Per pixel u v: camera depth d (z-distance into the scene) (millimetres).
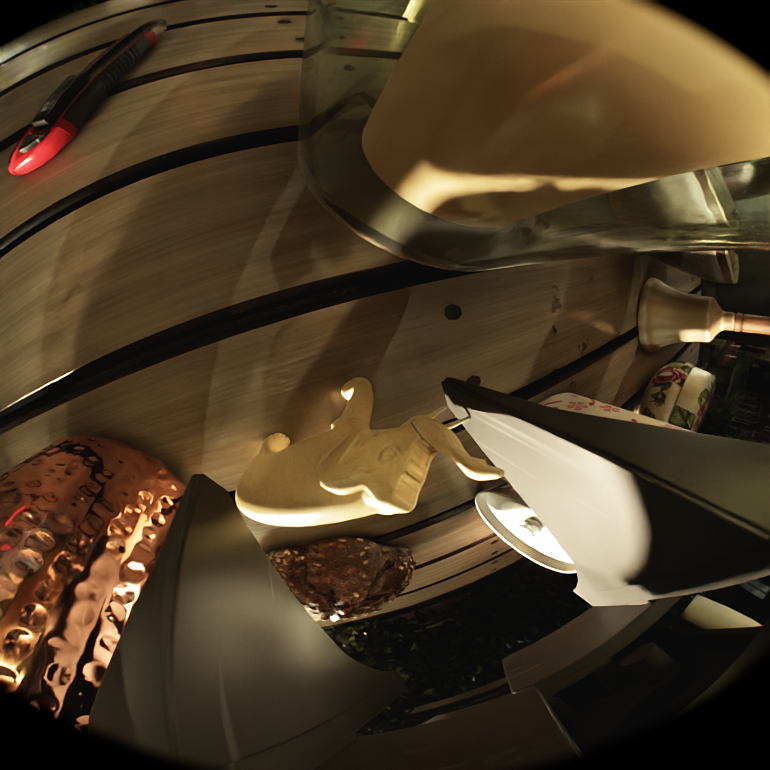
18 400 57
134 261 62
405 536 132
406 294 90
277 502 53
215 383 81
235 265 73
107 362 70
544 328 112
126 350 71
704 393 118
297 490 52
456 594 440
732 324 82
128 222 57
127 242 59
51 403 65
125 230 58
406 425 58
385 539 130
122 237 58
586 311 119
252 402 86
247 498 59
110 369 656
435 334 97
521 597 323
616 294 125
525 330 109
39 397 64
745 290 382
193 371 78
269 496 55
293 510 50
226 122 52
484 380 110
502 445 52
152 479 66
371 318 89
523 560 495
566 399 116
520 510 113
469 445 120
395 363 96
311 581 94
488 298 99
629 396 166
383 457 51
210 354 78
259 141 62
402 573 108
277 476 59
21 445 59
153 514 55
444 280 92
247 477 67
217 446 87
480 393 53
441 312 95
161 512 58
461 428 116
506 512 125
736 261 68
